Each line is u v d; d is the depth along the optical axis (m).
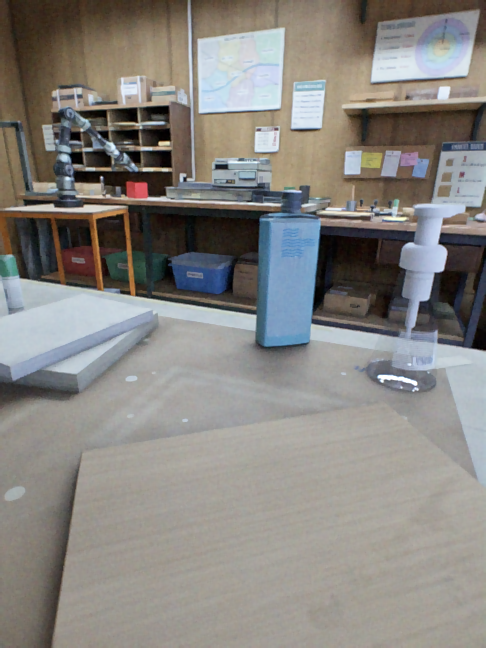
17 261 3.562
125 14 2.787
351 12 2.257
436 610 0.187
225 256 2.859
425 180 2.386
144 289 2.762
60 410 0.369
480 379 0.447
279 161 2.696
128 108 2.789
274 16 2.419
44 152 3.487
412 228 1.879
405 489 0.261
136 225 2.571
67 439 0.328
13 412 0.364
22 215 2.059
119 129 2.788
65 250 3.187
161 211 2.458
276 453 0.294
